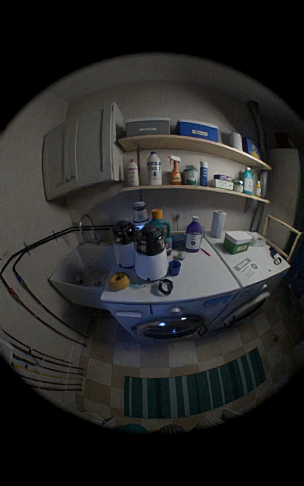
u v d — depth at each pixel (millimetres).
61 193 574
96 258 1070
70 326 662
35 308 374
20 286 296
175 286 482
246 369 331
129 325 595
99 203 928
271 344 422
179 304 433
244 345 623
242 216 1023
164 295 441
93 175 551
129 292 457
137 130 456
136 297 434
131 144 558
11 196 208
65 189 565
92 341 807
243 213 1003
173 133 624
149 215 1017
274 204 733
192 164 778
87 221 1009
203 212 1010
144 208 769
